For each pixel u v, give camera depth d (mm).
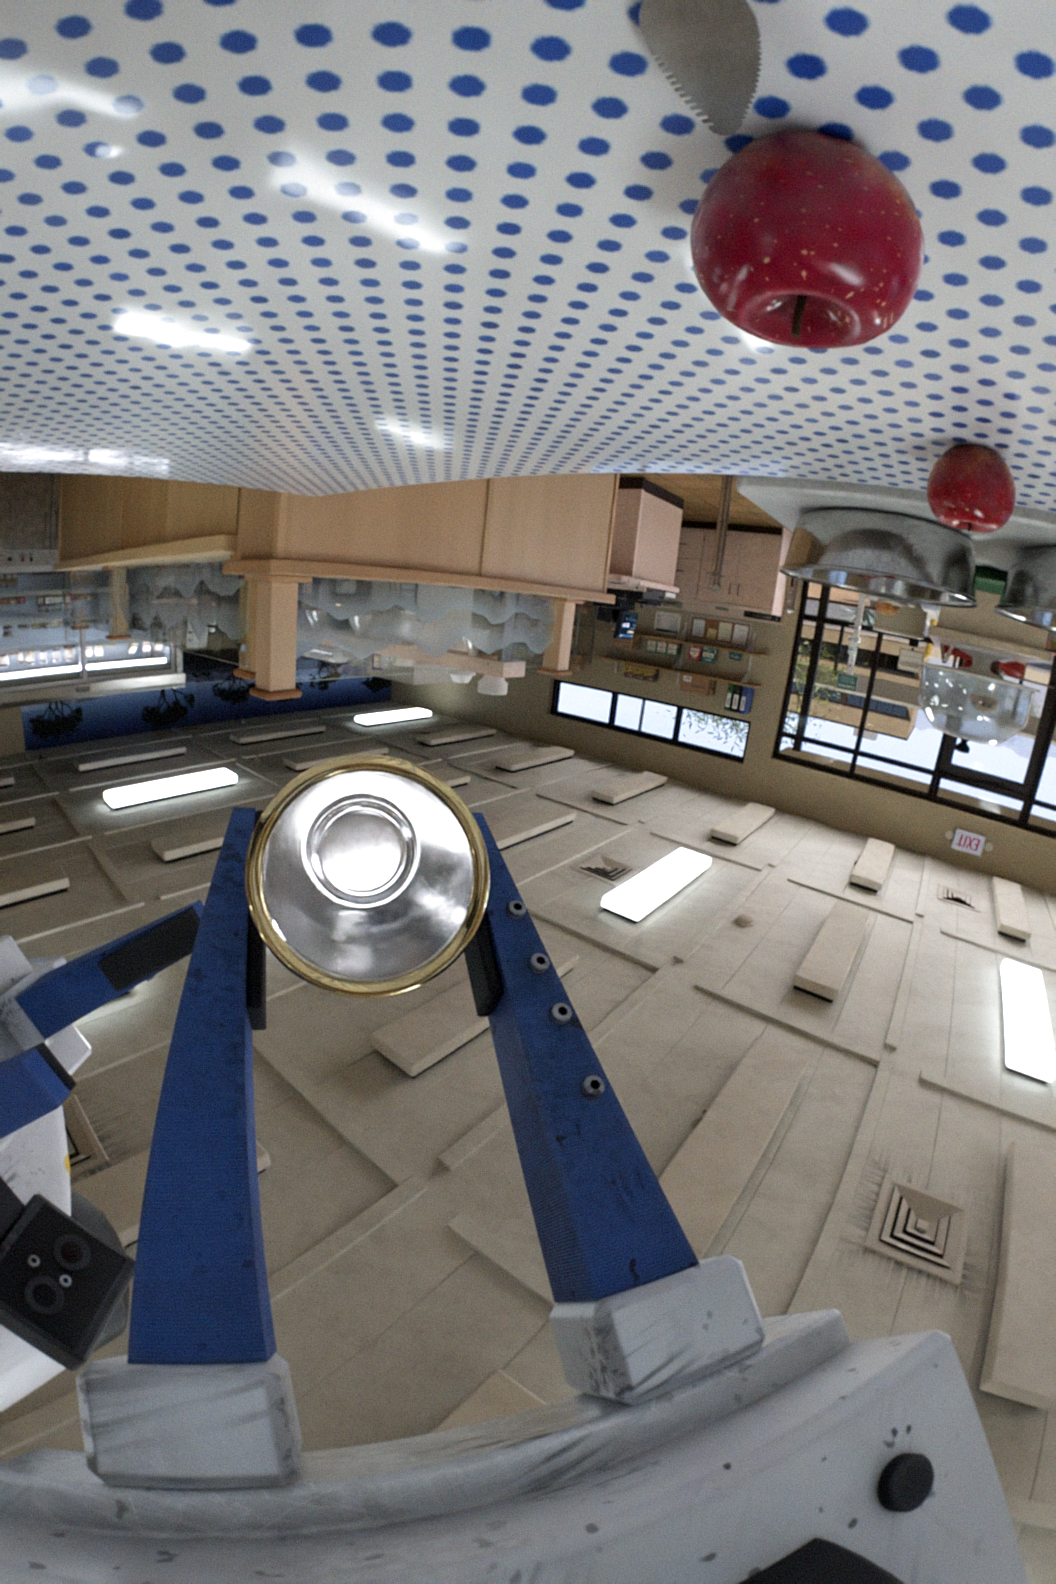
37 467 646
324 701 9170
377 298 281
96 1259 134
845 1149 2111
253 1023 69
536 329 318
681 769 7196
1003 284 159
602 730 7778
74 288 217
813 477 564
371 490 1678
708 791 6922
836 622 5804
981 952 3713
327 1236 1627
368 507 1691
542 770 7056
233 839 81
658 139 136
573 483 2410
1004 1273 1363
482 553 2118
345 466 786
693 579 6198
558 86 115
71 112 91
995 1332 1167
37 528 3635
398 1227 1707
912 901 4488
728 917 4031
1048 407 247
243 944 70
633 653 7286
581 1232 55
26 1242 121
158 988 2651
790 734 6367
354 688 9562
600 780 6906
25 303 217
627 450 593
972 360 233
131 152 124
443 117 132
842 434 413
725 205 129
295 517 1517
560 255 227
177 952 110
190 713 7457
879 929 3994
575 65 104
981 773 5208
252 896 61
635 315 283
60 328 261
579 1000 3037
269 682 1706
